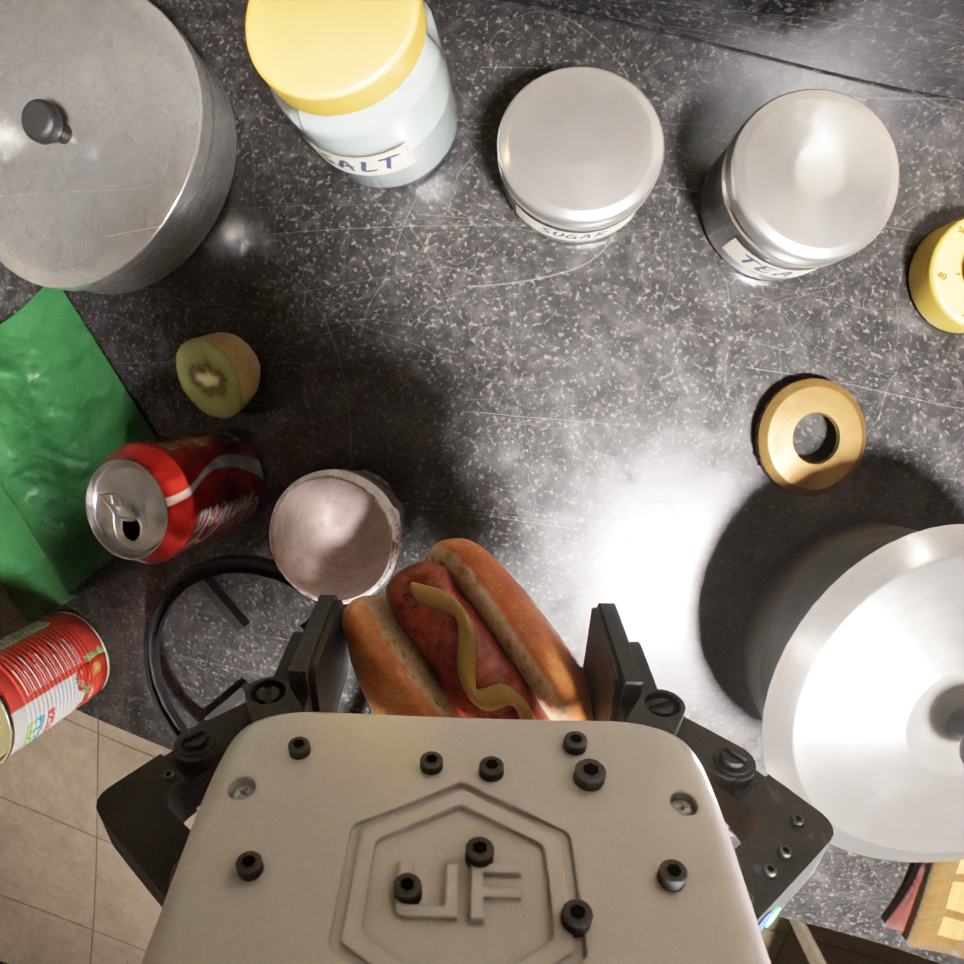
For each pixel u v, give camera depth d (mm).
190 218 332
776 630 308
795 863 106
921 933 367
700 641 366
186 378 350
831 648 260
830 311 324
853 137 249
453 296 350
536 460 360
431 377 360
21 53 301
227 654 408
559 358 349
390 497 335
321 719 117
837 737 263
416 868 87
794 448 340
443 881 85
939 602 247
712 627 364
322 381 368
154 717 427
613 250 335
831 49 282
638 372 345
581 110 275
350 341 362
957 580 246
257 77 340
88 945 1643
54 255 319
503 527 369
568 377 350
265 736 112
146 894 1570
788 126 252
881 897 381
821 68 299
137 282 355
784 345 331
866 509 340
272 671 406
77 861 1585
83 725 1486
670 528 357
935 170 302
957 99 295
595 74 273
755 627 342
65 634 393
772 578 347
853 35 269
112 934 1621
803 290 324
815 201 255
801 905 390
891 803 264
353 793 100
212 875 84
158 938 75
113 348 382
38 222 317
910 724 252
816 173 253
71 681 378
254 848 88
